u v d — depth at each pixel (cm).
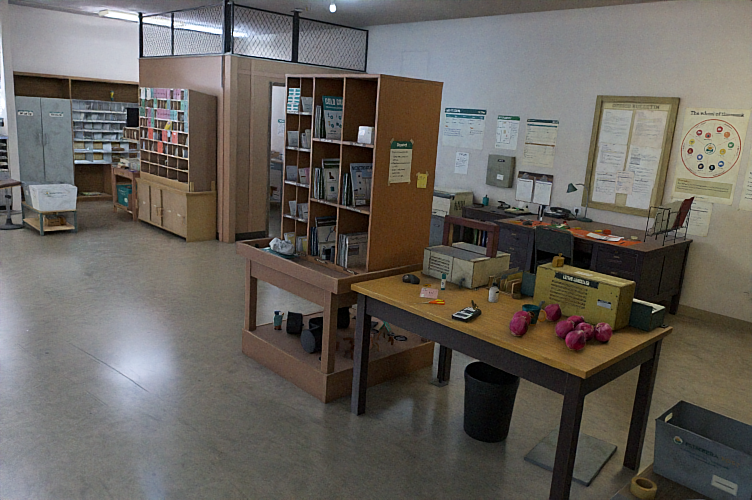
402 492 288.3
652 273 539.2
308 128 404.5
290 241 411.0
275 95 1072.6
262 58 772.6
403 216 375.9
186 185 760.5
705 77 566.0
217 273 638.2
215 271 645.2
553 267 315.9
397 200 369.1
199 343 449.9
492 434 336.4
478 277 350.6
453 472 307.5
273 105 1080.4
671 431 285.6
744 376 457.3
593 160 652.7
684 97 581.2
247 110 768.9
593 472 312.4
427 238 396.6
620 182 633.4
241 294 572.9
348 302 368.4
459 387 405.5
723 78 555.2
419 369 429.6
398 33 842.3
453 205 744.6
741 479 266.2
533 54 693.6
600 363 252.1
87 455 300.8
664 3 585.2
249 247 410.9
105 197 1036.7
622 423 370.9
